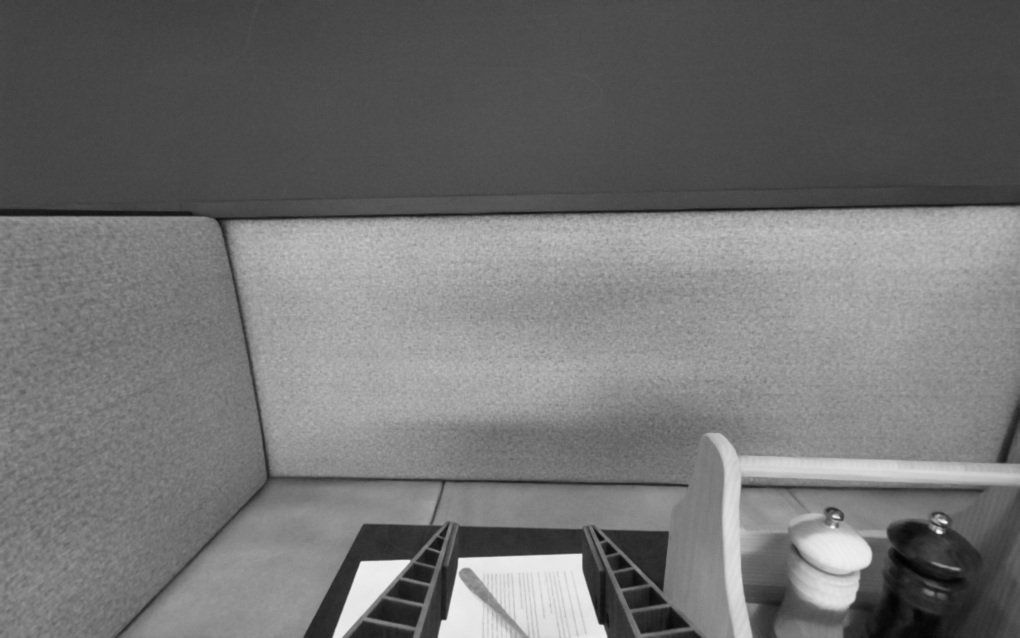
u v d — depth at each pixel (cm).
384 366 107.0
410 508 107.1
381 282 101.4
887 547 40.8
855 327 97.9
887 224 92.6
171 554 84.3
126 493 74.2
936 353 98.3
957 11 90.5
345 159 105.3
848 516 101.4
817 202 88.5
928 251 93.1
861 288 95.7
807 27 92.8
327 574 87.7
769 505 105.6
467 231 97.9
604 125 100.1
